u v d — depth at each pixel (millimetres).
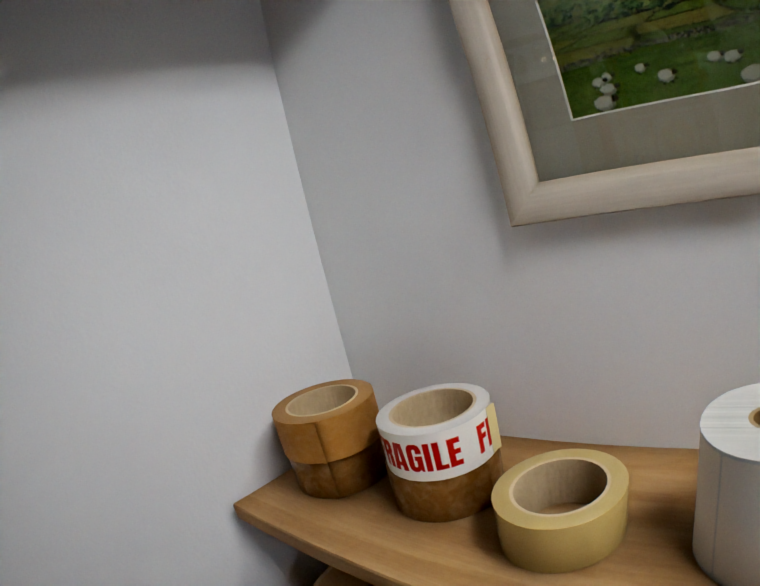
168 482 497
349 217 624
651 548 305
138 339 490
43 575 377
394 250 592
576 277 454
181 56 535
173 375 517
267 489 554
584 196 407
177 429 514
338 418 491
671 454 412
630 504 366
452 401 490
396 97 527
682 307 391
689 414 407
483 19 410
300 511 494
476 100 467
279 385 619
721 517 242
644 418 440
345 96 572
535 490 398
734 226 342
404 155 543
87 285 452
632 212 401
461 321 557
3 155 385
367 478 514
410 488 429
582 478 387
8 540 360
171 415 510
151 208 509
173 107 529
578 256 447
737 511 231
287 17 595
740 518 230
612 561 309
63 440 415
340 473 503
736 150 314
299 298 651
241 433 573
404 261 586
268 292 617
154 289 508
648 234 397
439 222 539
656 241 393
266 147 625
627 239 411
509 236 489
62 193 433
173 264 527
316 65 587
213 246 565
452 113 489
